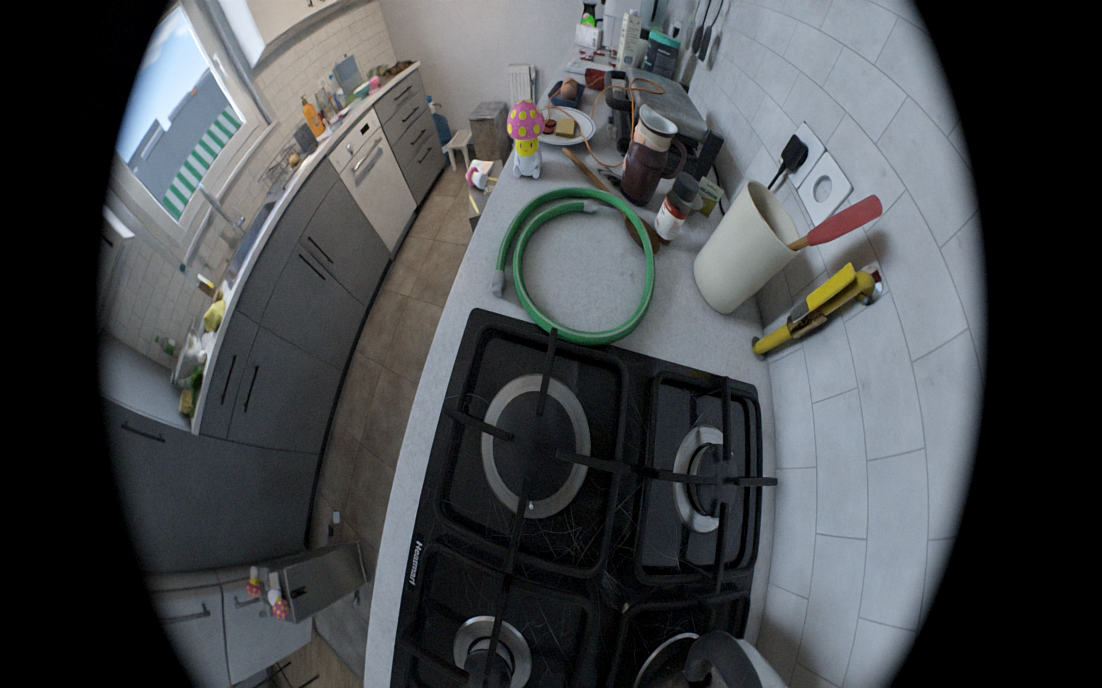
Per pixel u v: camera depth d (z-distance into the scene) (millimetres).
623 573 177
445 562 183
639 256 333
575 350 256
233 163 382
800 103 156
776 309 253
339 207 876
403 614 152
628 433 234
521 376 261
